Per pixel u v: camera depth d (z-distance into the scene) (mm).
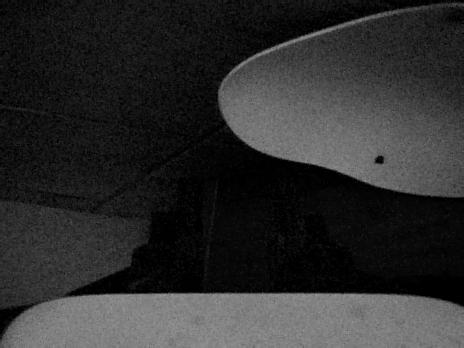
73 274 730
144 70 418
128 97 457
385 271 479
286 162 550
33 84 449
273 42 375
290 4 340
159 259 245
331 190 523
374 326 201
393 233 482
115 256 745
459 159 418
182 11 353
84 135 528
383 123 409
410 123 407
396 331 199
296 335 196
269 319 203
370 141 415
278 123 395
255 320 202
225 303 210
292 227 254
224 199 588
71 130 520
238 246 565
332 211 518
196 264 255
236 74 358
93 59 410
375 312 207
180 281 232
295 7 342
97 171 608
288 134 401
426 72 382
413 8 326
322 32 343
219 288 566
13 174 636
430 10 323
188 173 594
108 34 381
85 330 199
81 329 199
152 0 346
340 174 523
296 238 250
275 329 198
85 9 358
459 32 334
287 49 352
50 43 396
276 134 398
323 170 533
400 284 487
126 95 454
